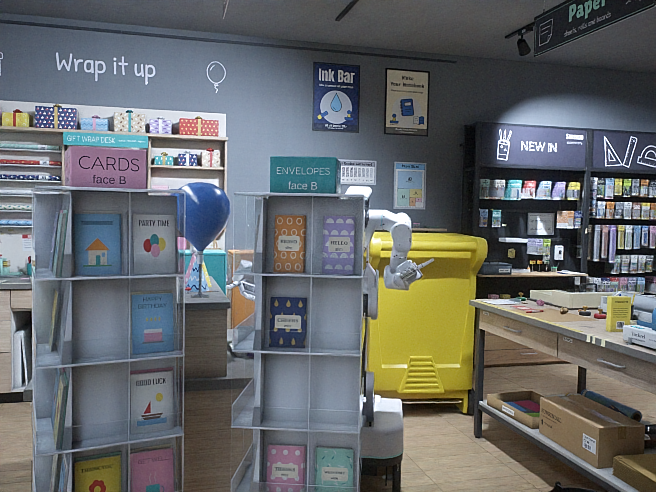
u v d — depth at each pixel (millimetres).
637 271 6291
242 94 5444
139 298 1717
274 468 1849
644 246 6361
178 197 2230
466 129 5890
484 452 3770
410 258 4302
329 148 5676
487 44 5562
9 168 4962
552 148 5894
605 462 2957
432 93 5912
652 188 6250
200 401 2196
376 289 3157
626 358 2695
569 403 3317
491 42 5496
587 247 6047
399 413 3310
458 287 4354
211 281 2839
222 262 3163
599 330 3016
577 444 3096
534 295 4029
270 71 5497
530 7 4556
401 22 4968
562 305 3707
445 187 5999
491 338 5829
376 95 5767
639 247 6262
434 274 4329
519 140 5797
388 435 3064
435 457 3678
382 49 5758
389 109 5801
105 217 1668
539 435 3385
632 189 6207
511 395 3963
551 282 6240
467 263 4349
